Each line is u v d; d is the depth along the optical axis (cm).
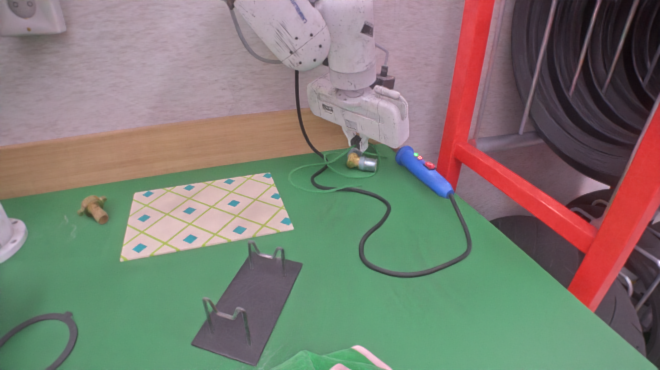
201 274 42.0
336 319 37.2
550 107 69.0
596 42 80.8
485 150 70.1
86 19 49.1
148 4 51.6
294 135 69.5
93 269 41.3
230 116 64.0
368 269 44.0
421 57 74.7
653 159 35.1
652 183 35.5
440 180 52.4
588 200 110.2
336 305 38.9
